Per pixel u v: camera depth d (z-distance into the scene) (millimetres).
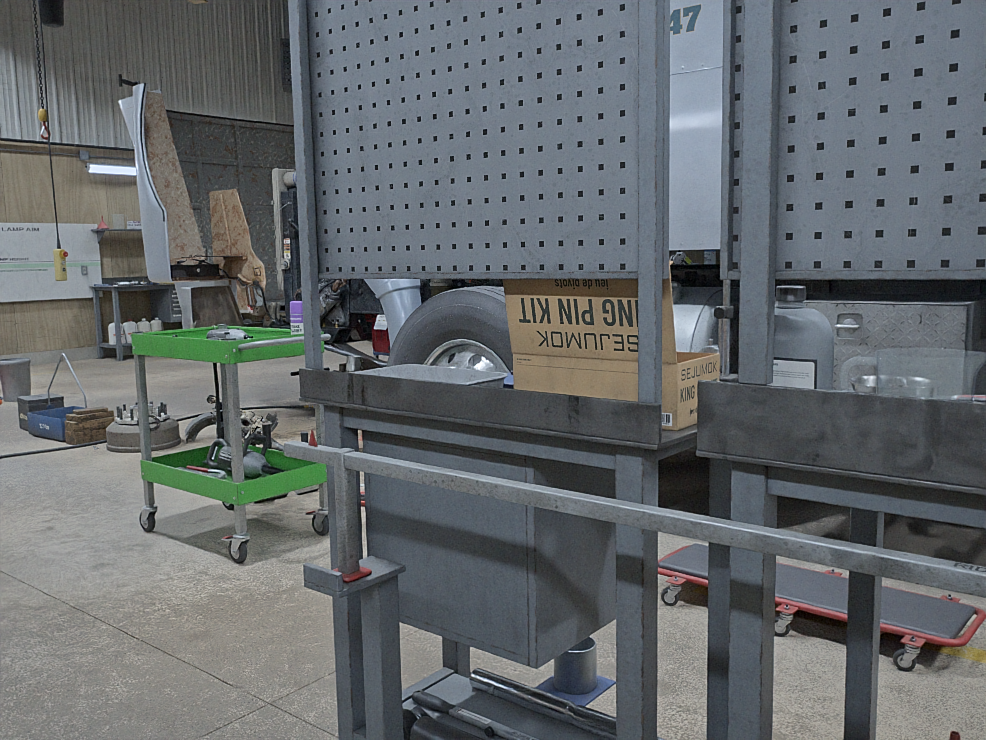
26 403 6221
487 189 1493
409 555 1763
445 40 1515
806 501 4130
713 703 1682
